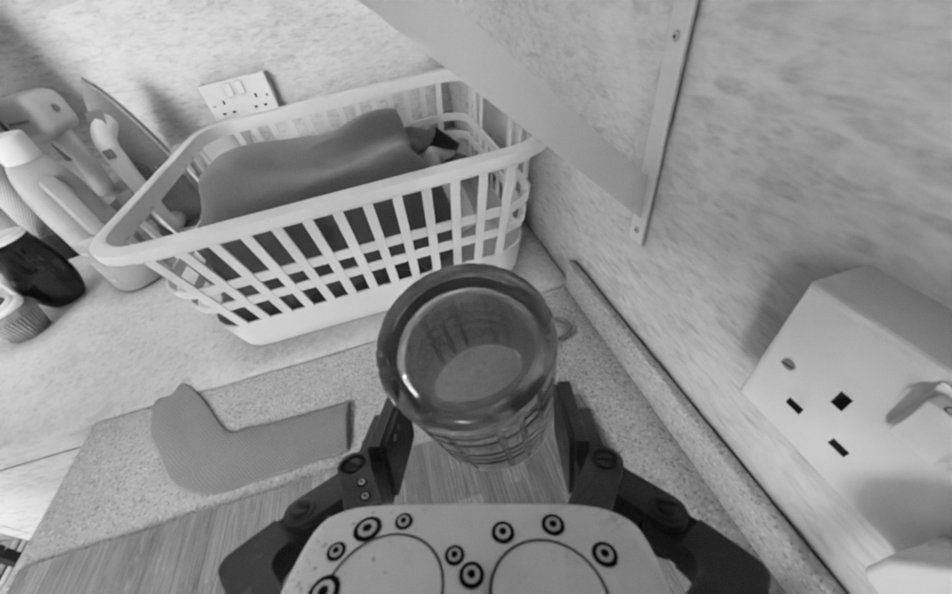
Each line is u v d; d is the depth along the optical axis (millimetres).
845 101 152
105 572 325
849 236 164
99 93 688
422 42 190
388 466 149
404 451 170
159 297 635
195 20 760
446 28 188
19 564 346
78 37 736
